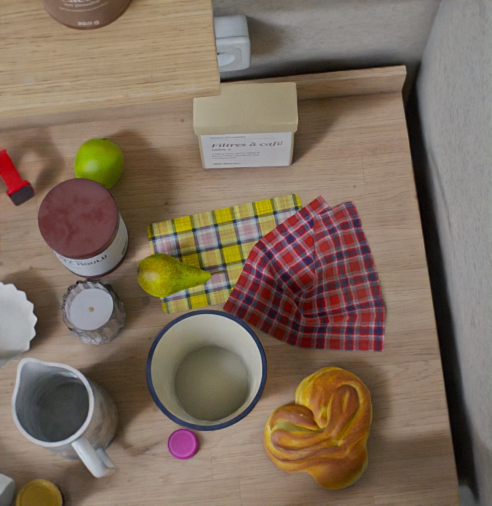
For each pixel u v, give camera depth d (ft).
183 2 3.115
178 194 4.893
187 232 4.843
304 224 4.844
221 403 4.620
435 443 4.606
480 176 4.040
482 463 4.498
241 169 4.920
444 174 4.709
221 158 4.788
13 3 3.119
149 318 4.751
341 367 4.691
